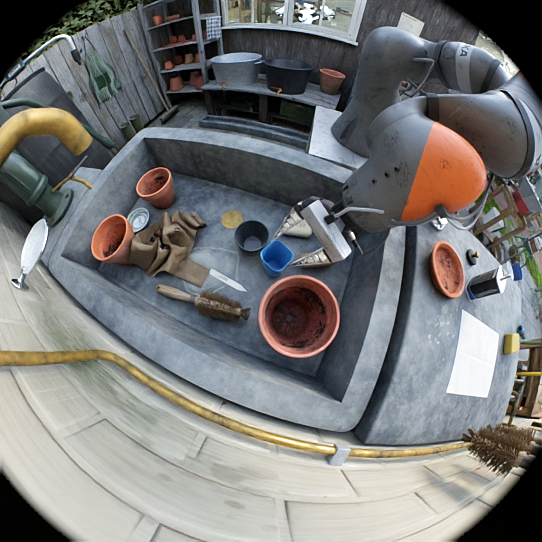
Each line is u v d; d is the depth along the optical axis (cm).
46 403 7.2
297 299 47.0
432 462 15.3
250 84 128.0
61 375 12.1
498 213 113.3
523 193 60.1
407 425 24.2
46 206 31.6
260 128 160.3
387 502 8.4
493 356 26.7
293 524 6.8
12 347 7.8
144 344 29.9
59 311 24.1
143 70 108.1
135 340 30.0
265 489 11.5
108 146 45.8
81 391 12.8
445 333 29.4
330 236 24.7
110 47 52.9
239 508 8.0
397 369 27.7
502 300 31.7
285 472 14.9
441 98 10.0
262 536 5.2
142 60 90.7
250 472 13.7
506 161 7.8
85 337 23.9
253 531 5.6
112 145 47.0
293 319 48.0
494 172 11.6
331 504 9.5
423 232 35.8
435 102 10.8
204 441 17.0
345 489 12.1
